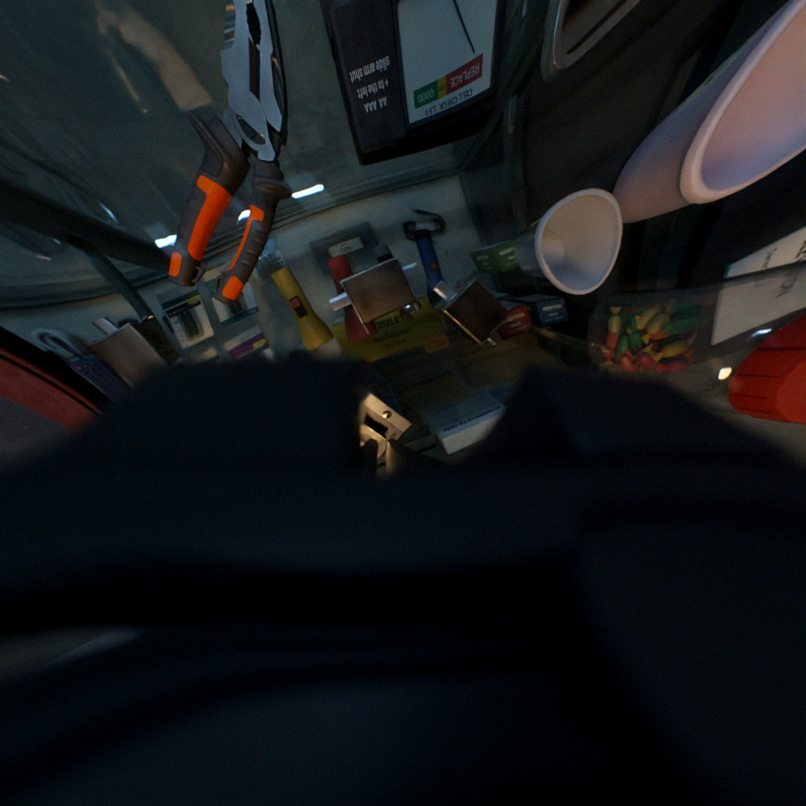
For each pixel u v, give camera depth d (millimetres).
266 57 181
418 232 448
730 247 298
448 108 189
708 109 203
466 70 186
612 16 199
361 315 248
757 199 283
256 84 185
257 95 185
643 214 245
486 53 186
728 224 287
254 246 211
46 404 238
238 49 180
